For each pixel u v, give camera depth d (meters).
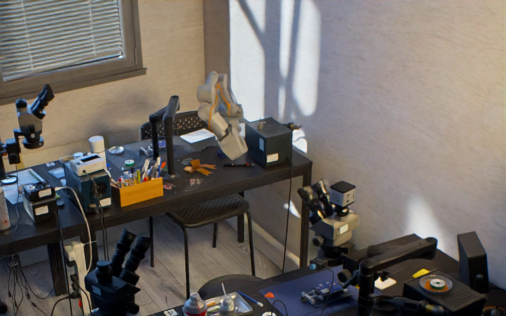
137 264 2.369
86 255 3.449
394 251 2.452
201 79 4.625
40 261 4.570
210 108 3.435
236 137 3.464
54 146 4.469
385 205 3.383
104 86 4.410
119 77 4.406
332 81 3.483
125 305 2.372
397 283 2.818
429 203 3.118
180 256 4.517
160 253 4.560
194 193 3.511
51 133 4.424
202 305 2.469
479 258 2.586
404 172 3.206
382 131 3.261
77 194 3.423
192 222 3.906
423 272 2.850
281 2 3.676
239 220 4.505
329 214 2.638
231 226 4.756
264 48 3.928
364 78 3.272
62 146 4.468
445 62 2.826
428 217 3.147
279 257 4.305
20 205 3.537
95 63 4.309
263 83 4.032
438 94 2.903
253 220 4.569
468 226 2.953
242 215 4.492
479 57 2.675
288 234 4.235
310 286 2.838
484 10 2.599
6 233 3.334
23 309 4.194
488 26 2.603
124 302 2.367
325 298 2.756
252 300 2.792
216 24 4.315
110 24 4.252
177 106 3.636
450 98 2.853
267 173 3.616
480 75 2.693
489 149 2.750
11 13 4.015
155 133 3.638
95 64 4.304
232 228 4.735
